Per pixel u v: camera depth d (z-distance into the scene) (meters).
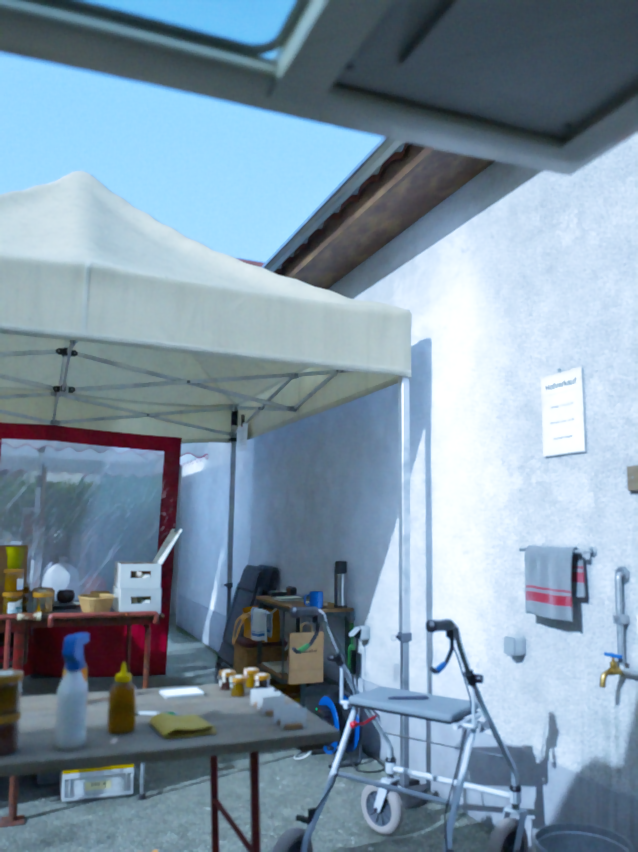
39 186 3.910
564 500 2.502
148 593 3.090
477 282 3.103
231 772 3.337
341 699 2.456
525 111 1.081
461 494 3.102
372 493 3.897
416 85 1.012
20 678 1.361
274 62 1.011
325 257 4.168
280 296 3.087
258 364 4.821
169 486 5.707
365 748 3.729
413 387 3.562
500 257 2.958
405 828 2.721
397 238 3.837
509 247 2.904
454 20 0.857
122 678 1.502
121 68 0.951
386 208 3.513
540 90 1.005
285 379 4.909
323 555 4.463
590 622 2.341
